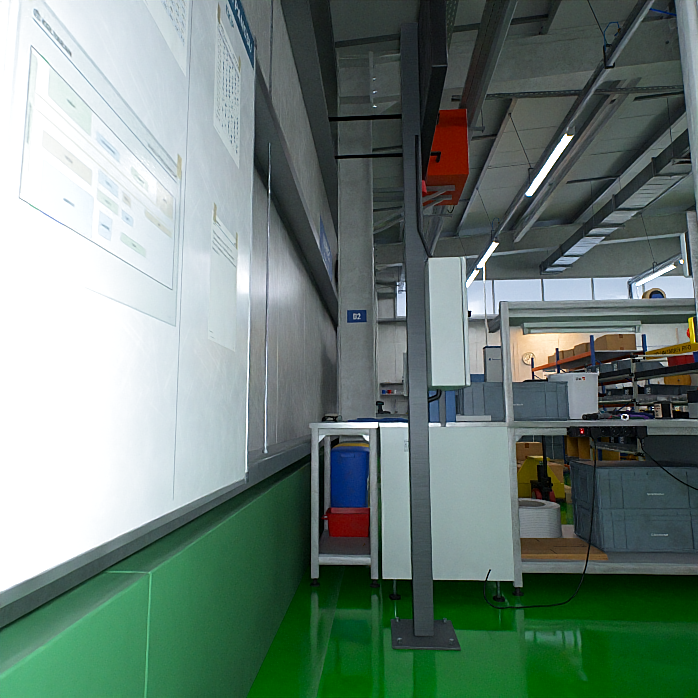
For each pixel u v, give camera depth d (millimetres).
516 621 2128
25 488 519
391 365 11912
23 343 519
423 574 1997
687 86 1285
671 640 1941
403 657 1819
